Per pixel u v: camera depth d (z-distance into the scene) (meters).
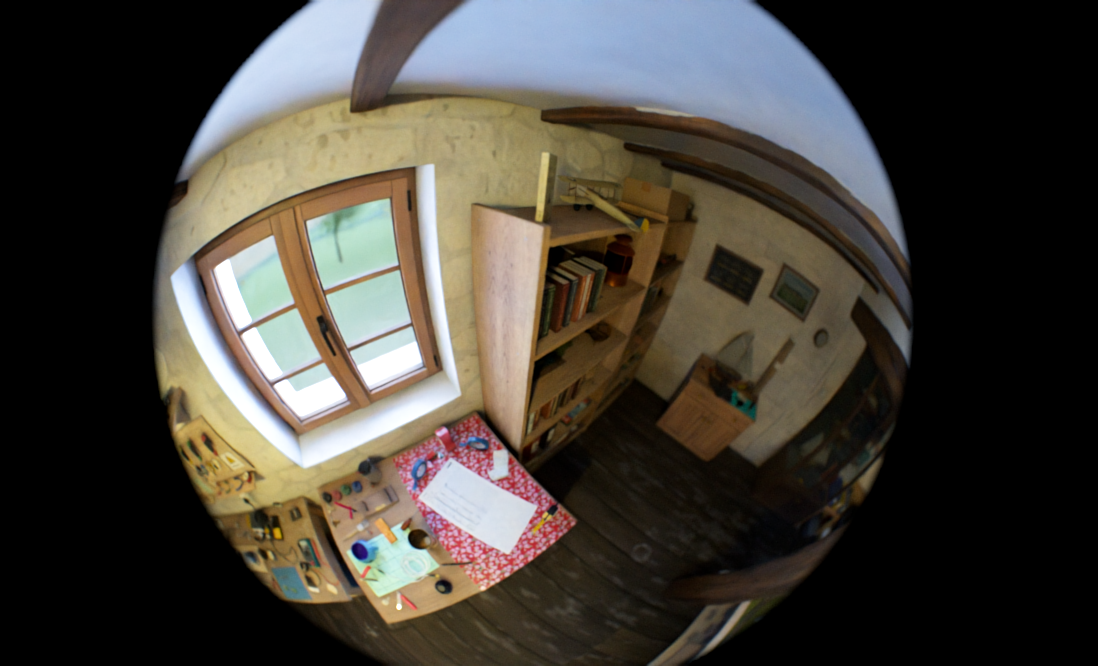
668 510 1.275
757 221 1.111
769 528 0.712
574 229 0.570
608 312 0.903
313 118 0.228
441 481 0.819
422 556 0.512
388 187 0.583
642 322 1.428
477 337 0.898
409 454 0.893
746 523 0.908
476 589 0.437
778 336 1.185
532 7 0.094
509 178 0.680
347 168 0.360
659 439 1.866
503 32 0.150
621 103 0.400
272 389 0.504
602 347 1.210
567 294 0.707
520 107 0.554
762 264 1.185
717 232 1.405
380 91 0.224
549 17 0.113
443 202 0.581
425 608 0.300
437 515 0.686
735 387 1.441
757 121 0.177
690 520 1.148
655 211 0.976
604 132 0.824
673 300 1.910
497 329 0.744
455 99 0.427
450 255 0.688
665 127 0.396
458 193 0.597
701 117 0.300
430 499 0.739
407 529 0.597
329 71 0.116
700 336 1.789
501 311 0.686
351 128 0.311
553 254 0.973
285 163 0.237
